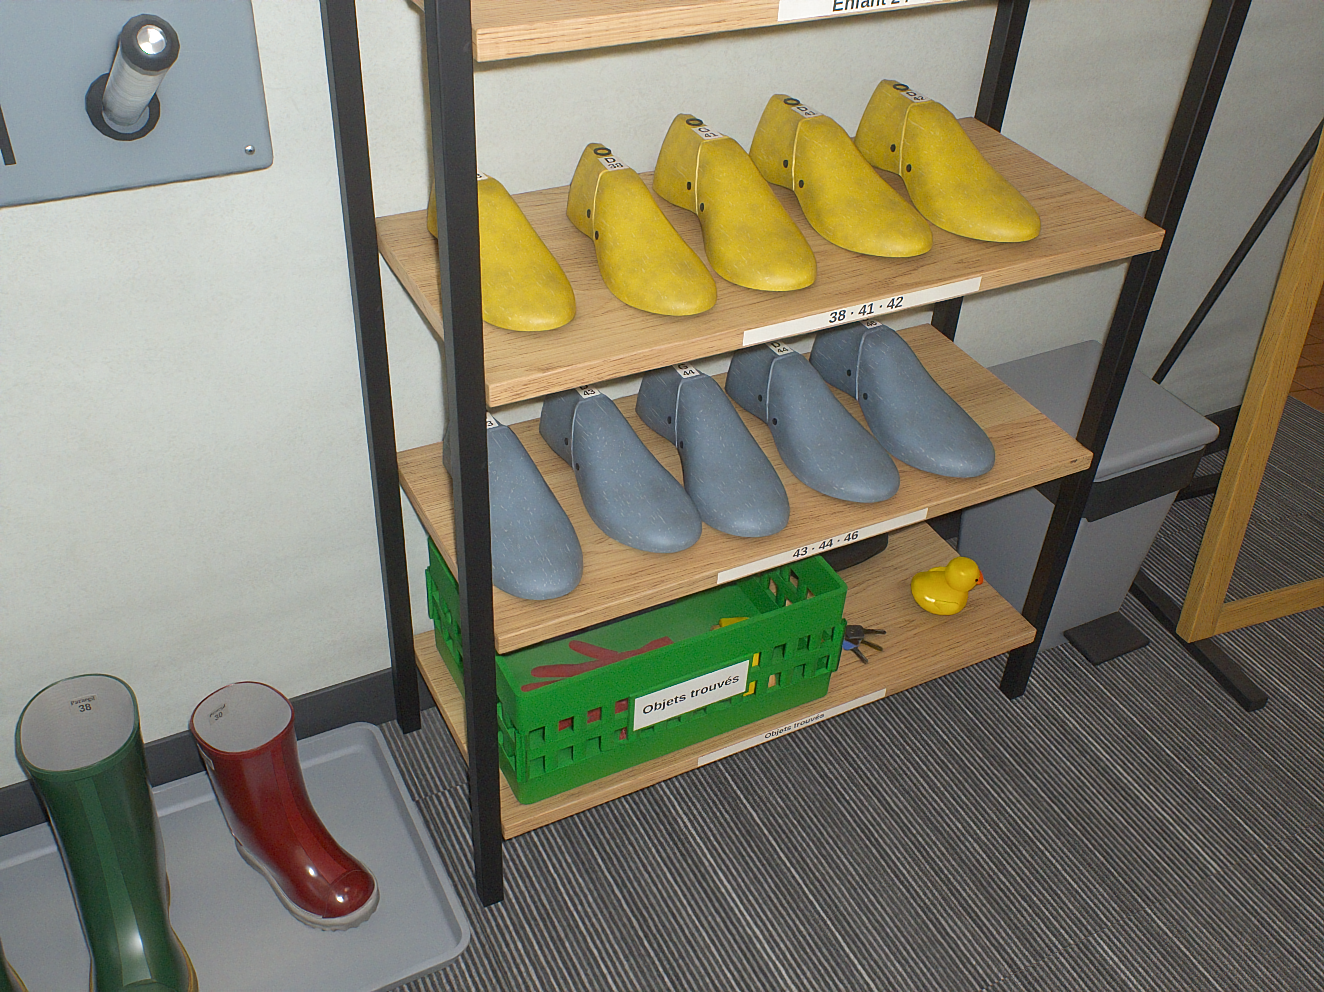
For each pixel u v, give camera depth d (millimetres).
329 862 1422
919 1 1009
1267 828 1606
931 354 1640
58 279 1152
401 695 1607
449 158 910
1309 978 1445
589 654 1572
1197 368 2074
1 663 1355
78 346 1196
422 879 1479
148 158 1037
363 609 1545
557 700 1320
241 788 1361
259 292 1248
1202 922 1495
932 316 1693
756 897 1489
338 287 1284
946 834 1573
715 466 1359
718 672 1413
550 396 1422
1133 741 1707
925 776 1642
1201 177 1804
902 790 1623
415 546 1526
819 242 1255
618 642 1597
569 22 885
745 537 1338
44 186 1013
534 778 1377
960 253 1252
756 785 1617
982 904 1498
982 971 1430
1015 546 1765
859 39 1403
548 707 1320
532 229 1147
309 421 1358
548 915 1457
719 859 1528
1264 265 1995
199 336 1246
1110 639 1777
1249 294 2022
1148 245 1314
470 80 884
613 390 1529
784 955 1433
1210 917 1500
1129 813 1613
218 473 1344
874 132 1378
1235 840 1589
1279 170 1876
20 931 1404
